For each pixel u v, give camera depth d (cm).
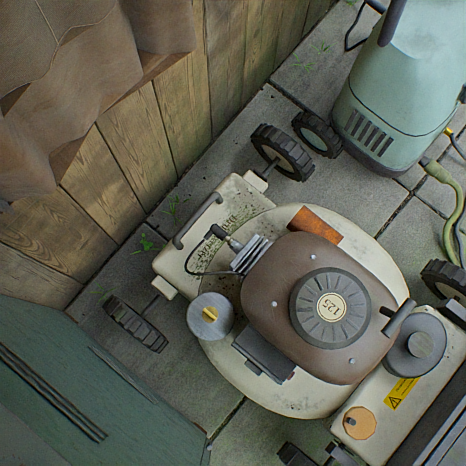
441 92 128.4
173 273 150.0
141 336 146.2
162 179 156.1
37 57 61.0
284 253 129.8
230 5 114.4
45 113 73.2
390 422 140.2
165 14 77.1
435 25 123.4
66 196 112.1
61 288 148.5
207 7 106.4
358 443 139.4
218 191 153.6
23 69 61.3
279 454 146.7
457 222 167.0
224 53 129.7
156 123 124.8
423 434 132.8
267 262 130.8
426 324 137.6
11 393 67.0
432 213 168.6
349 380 127.4
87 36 67.4
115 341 161.9
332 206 168.5
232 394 160.1
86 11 63.0
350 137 159.4
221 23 116.8
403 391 141.3
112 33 70.0
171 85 117.4
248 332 134.1
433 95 127.9
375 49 125.9
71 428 72.0
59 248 128.0
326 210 154.1
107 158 115.9
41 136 77.2
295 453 142.1
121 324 146.1
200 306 139.6
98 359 132.2
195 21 106.3
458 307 142.5
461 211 168.6
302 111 172.8
